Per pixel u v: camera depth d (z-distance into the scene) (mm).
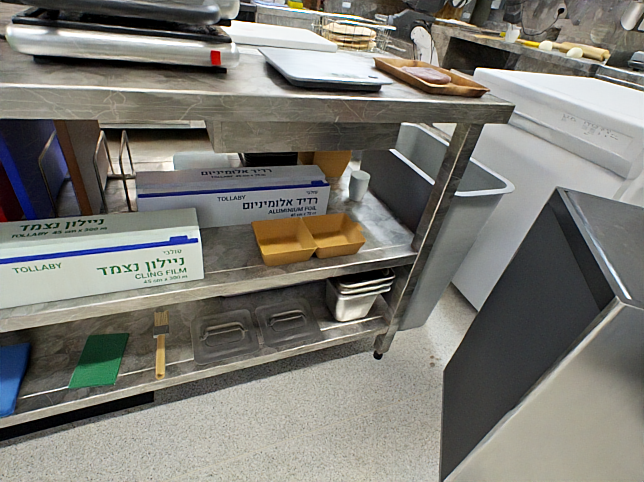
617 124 854
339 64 645
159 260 664
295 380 1109
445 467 911
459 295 1542
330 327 1050
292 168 966
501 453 730
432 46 2169
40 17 444
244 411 1009
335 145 831
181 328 976
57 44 450
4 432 871
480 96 680
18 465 835
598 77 1761
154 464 874
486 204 993
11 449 859
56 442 884
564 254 655
